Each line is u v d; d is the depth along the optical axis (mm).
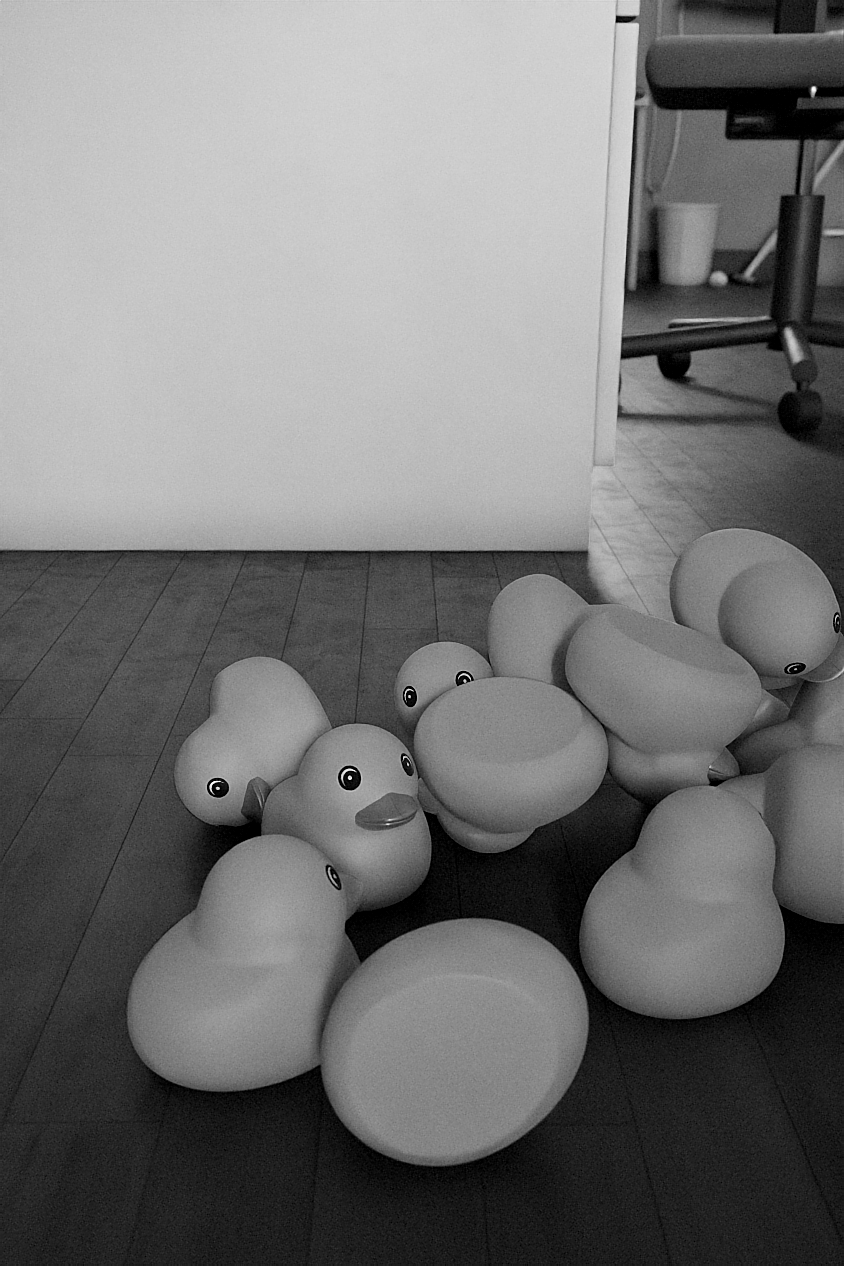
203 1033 395
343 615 875
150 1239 353
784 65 1484
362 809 496
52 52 903
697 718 503
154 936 496
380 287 961
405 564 996
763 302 3462
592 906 459
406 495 1015
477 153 931
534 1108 364
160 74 909
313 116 920
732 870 442
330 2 896
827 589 544
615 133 934
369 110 920
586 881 538
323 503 1016
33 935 496
